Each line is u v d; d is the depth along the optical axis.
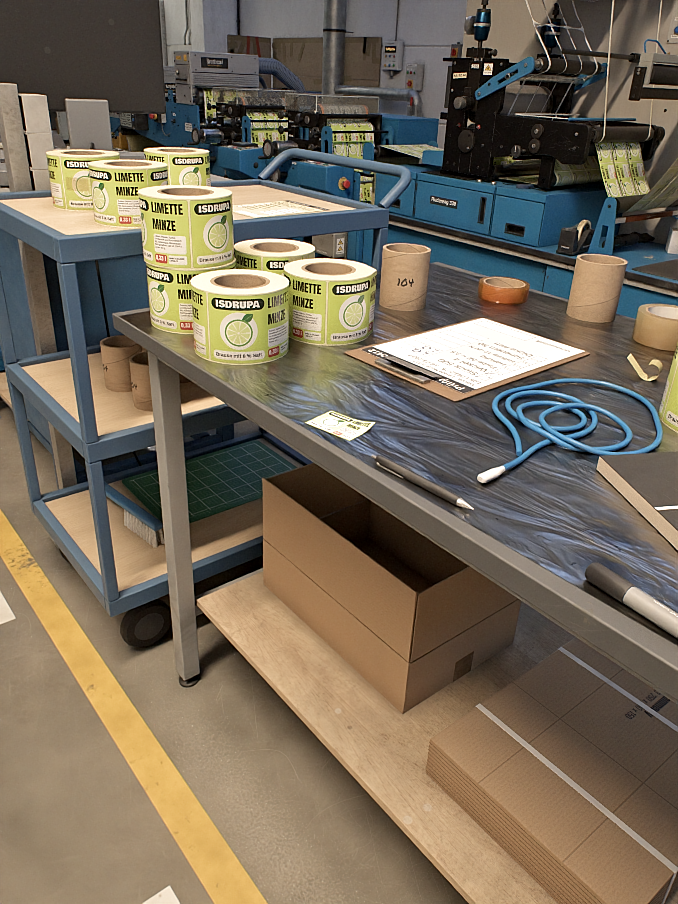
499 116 2.919
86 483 1.949
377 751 1.191
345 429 0.861
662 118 2.931
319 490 1.559
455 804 1.110
